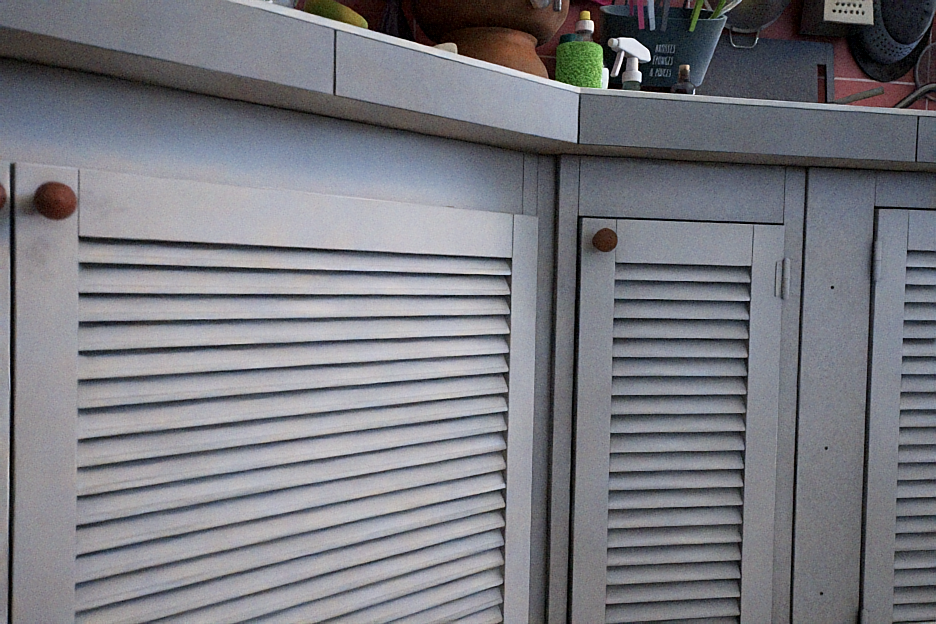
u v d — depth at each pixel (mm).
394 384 903
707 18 1656
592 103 984
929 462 1187
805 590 1146
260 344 792
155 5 640
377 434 886
